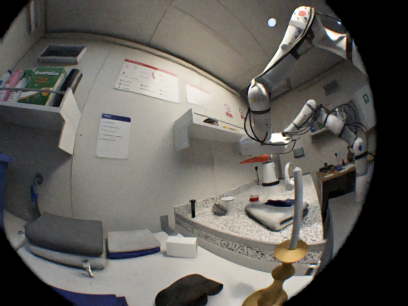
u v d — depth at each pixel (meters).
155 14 0.543
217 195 0.664
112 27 0.569
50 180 0.262
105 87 0.528
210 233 0.286
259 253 0.132
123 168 0.463
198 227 0.340
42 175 0.242
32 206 0.152
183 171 0.615
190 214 0.514
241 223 0.312
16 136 0.176
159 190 0.512
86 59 0.497
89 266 0.085
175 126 0.658
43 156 0.269
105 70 0.554
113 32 0.616
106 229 0.321
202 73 1.056
